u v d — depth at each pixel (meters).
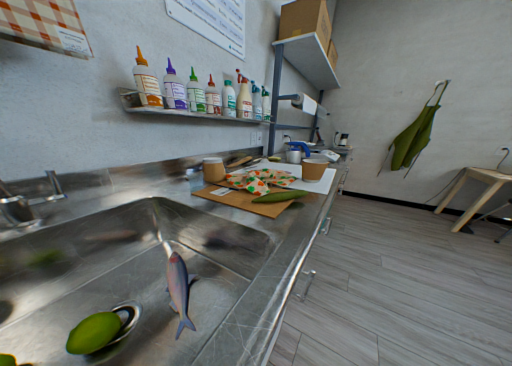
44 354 0.288
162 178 0.643
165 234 0.573
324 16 0.909
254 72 0.931
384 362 0.682
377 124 1.916
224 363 0.147
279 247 0.295
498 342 0.756
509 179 1.255
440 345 0.740
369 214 1.909
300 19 0.881
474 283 1.053
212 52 0.674
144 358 0.286
